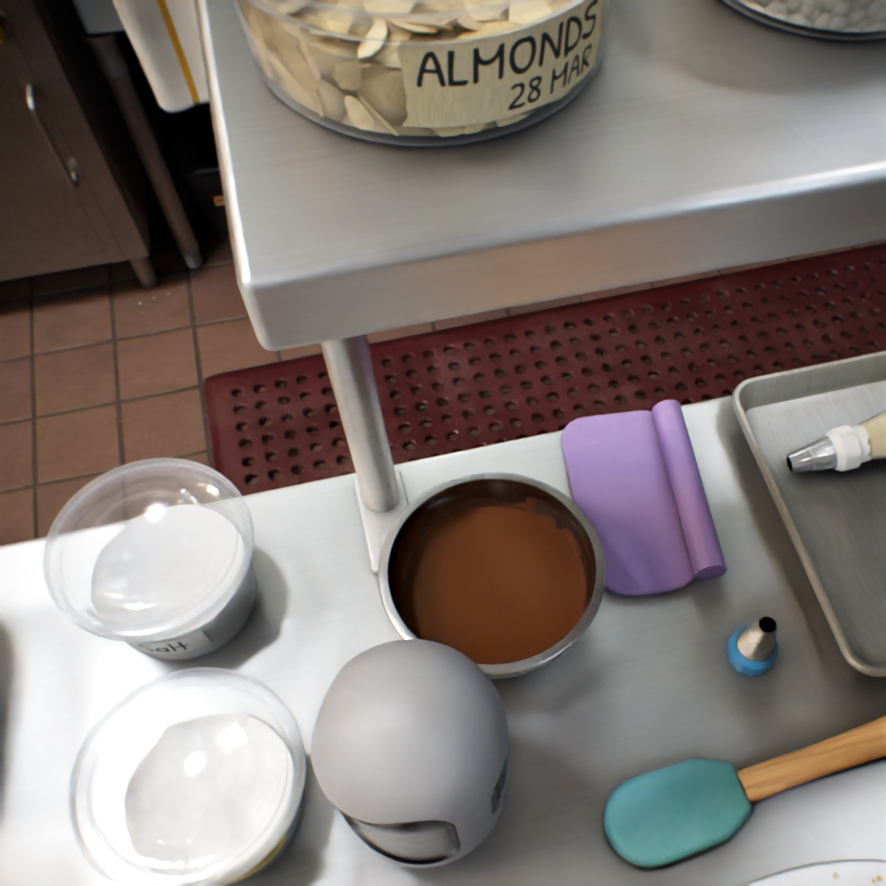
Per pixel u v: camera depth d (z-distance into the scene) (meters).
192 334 1.885
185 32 1.405
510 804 0.559
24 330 1.879
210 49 0.262
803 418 0.697
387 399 1.805
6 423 1.773
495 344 1.877
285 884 0.534
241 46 0.262
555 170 0.241
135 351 1.861
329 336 0.244
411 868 0.540
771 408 0.700
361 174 0.239
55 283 1.940
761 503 0.664
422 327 1.910
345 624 0.612
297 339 0.242
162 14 1.371
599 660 0.604
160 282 1.950
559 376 1.843
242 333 1.891
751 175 0.243
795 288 1.972
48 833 0.544
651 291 1.966
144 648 0.564
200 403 1.806
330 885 0.535
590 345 1.883
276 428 1.766
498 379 1.835
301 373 1.829
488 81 0.228
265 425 1.786
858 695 0.598
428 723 0.411
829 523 0.655
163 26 1.385
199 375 1.839
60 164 1.553
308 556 0.634
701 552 0.621
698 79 0.261
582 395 1.823
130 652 0.598
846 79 0.263
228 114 0.248
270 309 0.230
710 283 1.979
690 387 1.839
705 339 1.899
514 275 0.242
